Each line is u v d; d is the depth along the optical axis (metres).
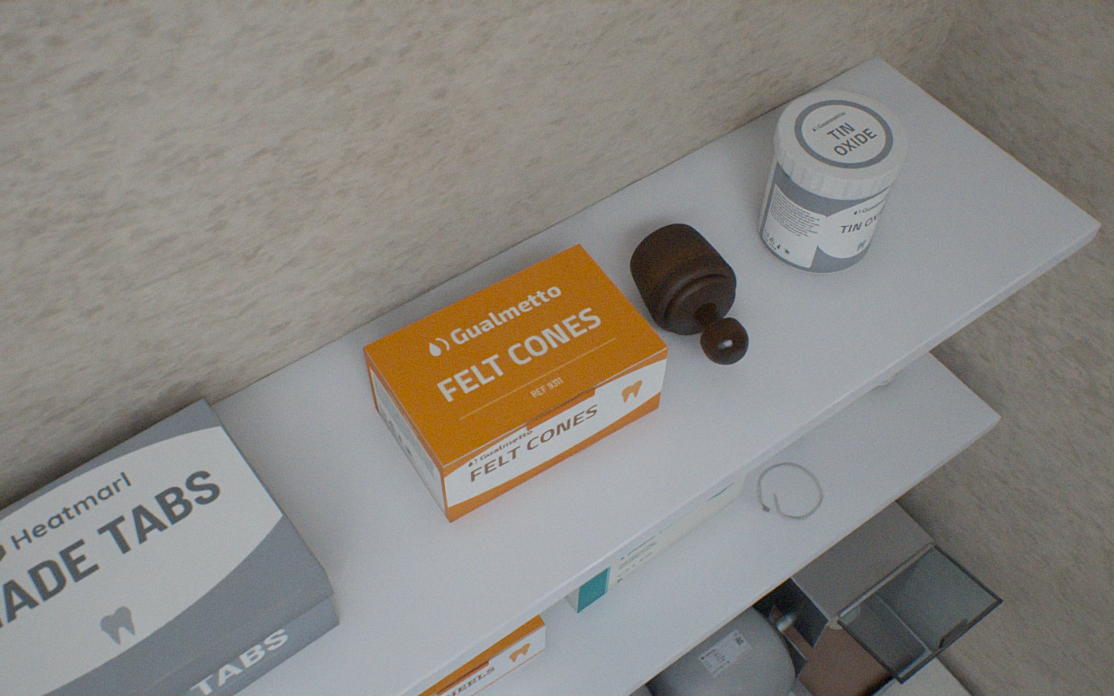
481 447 0.639
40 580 0.581
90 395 0.660
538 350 0.678
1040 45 0.932
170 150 0.572
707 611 0.993
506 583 0.663
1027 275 0.813
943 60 1.027
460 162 0.718
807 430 0.747
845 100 0.768
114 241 0.591
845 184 0.727
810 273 0.805
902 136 0.748
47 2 0.479
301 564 0.588
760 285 0.801
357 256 0.721
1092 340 1.039
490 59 0.669
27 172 0.530
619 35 0.727
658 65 0.776
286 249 0.676
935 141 0.891
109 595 0.576
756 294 0.796
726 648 1.294
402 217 0.721
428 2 0.609
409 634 0.644
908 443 1.099
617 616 0.989
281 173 0.630
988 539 1.322
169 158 0.575
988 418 1.118
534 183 0.783
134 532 0.598
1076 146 0.950
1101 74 0.897
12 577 0.581
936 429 1.109
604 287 0.708
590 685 0.952
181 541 0.595
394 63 0.625
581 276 0.713
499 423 0.647
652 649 0.972
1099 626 1.229
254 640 0.586
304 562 0.589
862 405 1.125
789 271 0.809
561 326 0.689
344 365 0.754
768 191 0.792
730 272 0.741
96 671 0.553
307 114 0.612
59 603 0.573
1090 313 1.025
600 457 0.715
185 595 0.577
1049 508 1.204
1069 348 1.068
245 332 0.706
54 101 0.513
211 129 0.579
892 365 0.763
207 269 0.647
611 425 0.716
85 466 0.621
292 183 0.641
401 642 0.641
